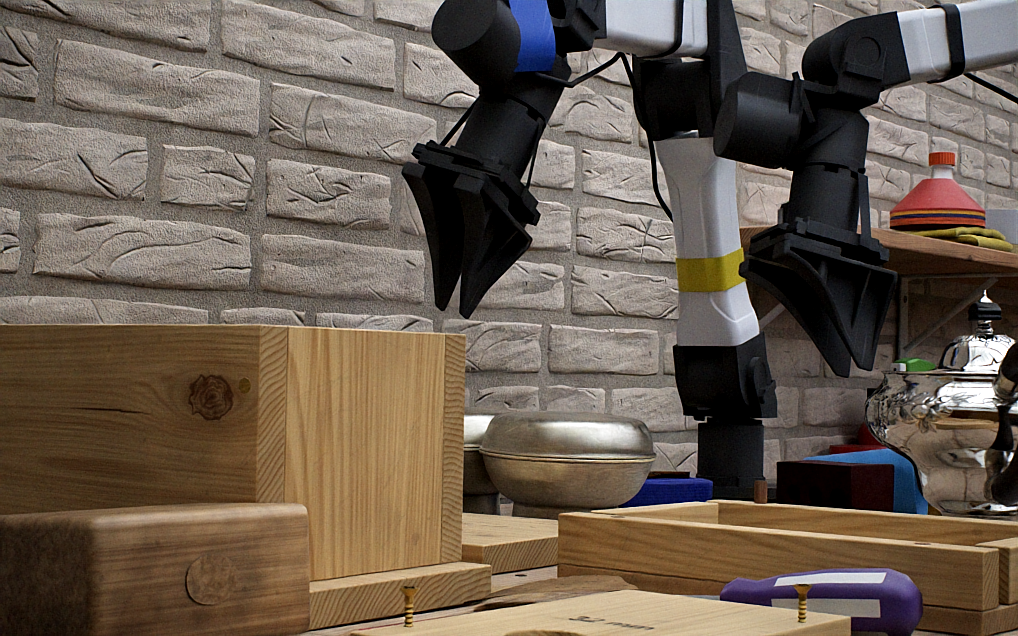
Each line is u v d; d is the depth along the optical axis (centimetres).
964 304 229.5
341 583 77.8
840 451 210.8
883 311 131.4
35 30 119.1
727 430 155.2
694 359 155.4
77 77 121.8
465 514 116.1
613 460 116.1
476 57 121.2
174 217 129.3
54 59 120.3
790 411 209.4
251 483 75.3
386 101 149.1
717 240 151.2
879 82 133.0
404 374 83.8
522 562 99.3
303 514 71.2
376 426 82.0
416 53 151.9
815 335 134.5
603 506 118.4
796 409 210.7
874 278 132.5
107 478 80.9
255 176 136.2
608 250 176.8
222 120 133.1
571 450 115.6
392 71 149.4
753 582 79.3
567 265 171.3
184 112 130.0
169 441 78.5
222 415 76.5
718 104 147.2
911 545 79.3
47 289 119.8
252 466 75.3
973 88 258.3
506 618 67.9
